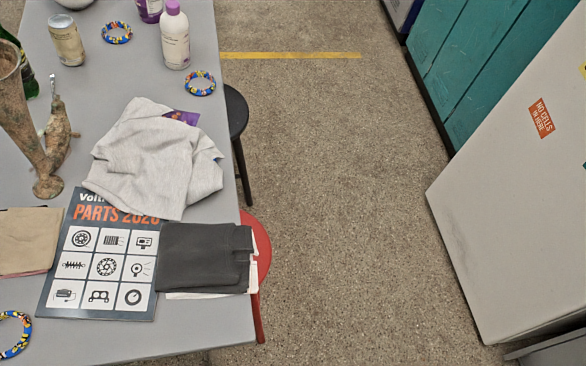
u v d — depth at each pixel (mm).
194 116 1060
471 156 1604
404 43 2568
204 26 1281
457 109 2000
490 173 1507
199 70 1178
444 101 2095
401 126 2215
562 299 1239
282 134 2055
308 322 1584
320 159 2010
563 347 1350
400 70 2458
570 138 1180
